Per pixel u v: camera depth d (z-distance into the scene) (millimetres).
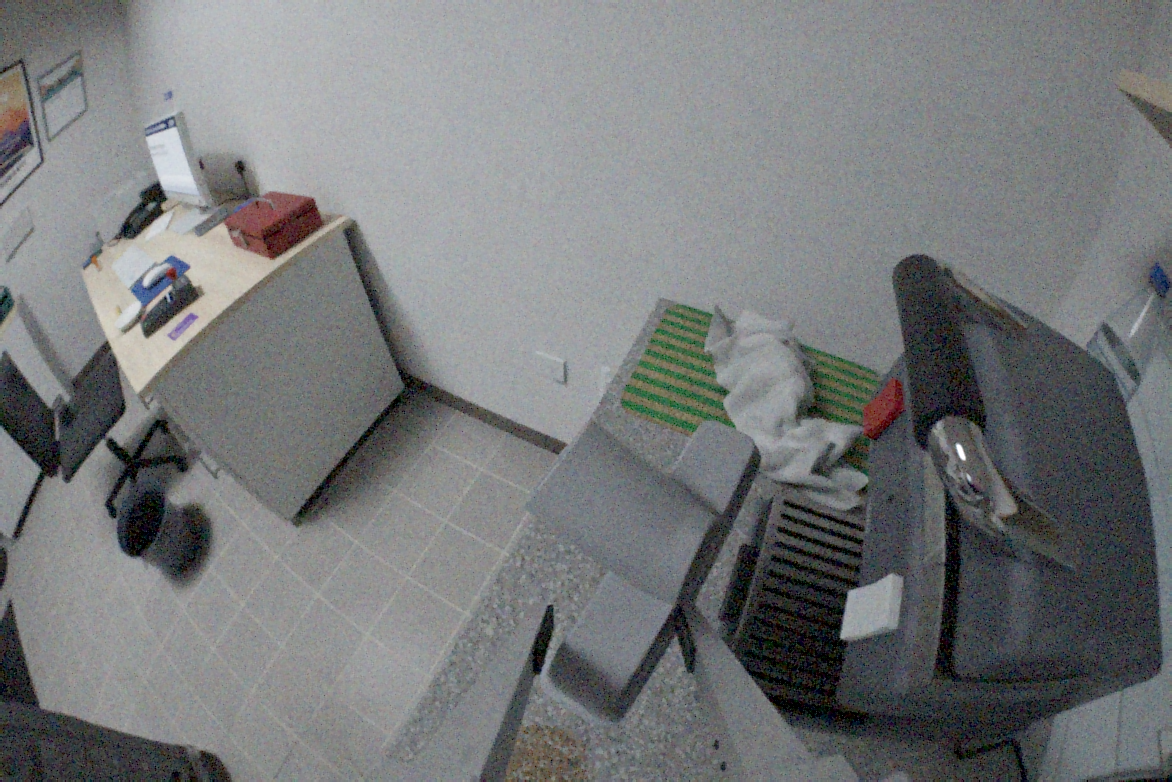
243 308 812
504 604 280
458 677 241
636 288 809
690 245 695
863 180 492
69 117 745
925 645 84
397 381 1455
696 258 707
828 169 507
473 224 872
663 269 753
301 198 924
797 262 626
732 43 448
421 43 610
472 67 616
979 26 256
